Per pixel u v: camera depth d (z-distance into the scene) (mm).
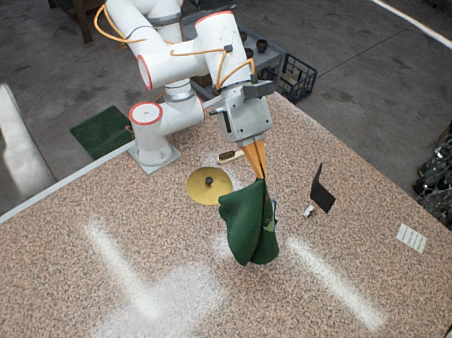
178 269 986
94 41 3260
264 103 632
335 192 1200
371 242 1085
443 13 4559
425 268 1035
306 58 3292
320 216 1134
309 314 929
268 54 2289
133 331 864
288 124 1397
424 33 4001
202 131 1336
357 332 901
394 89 3113
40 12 3650
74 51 3136
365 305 952
